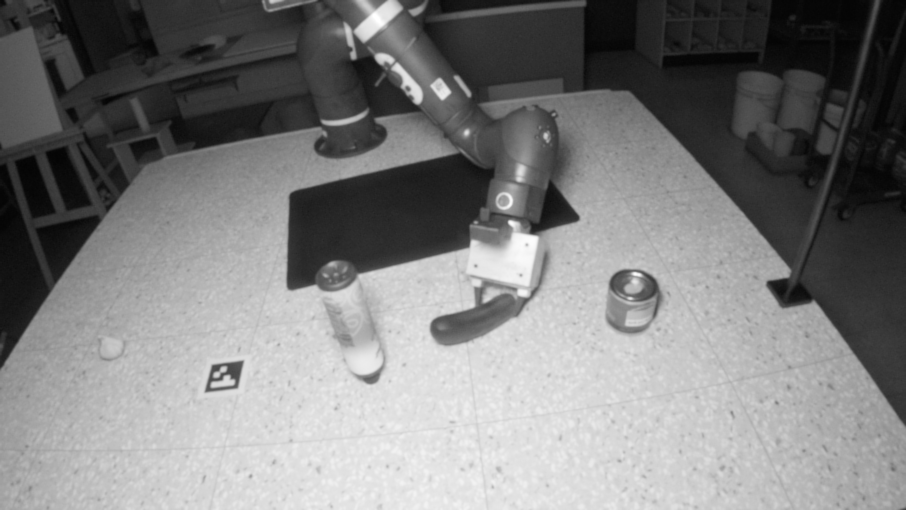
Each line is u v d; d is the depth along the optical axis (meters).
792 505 0.512
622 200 1.032
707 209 0.976
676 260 0.871
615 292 0.790
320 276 0.622
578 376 0.710
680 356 0.711
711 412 0.632
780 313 0.743
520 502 0.577
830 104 2.417
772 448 0.574
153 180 1.403
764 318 0.740
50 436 0.710
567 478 0.593
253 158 1.410
